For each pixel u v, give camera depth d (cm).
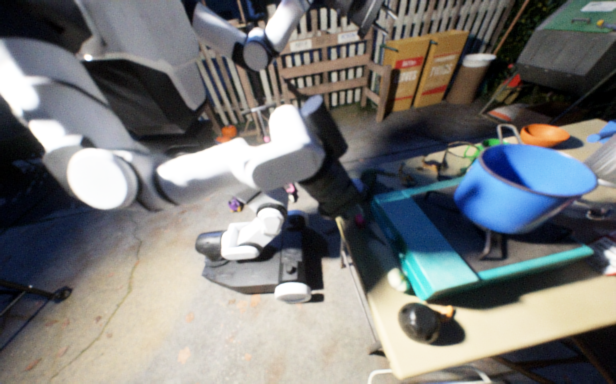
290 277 97.8
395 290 41.5
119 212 183.7
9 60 21.5
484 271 35.1
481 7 235.6
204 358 96.1
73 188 24.6
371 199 60.7
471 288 37.5
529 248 36.8
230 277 106.2
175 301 117.8
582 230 45.8
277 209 78.3
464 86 244.7
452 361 32.8
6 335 115.5
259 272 106.2
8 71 21.8
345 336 95.5
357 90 282.3
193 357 96.9
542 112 201.0
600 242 38.1
